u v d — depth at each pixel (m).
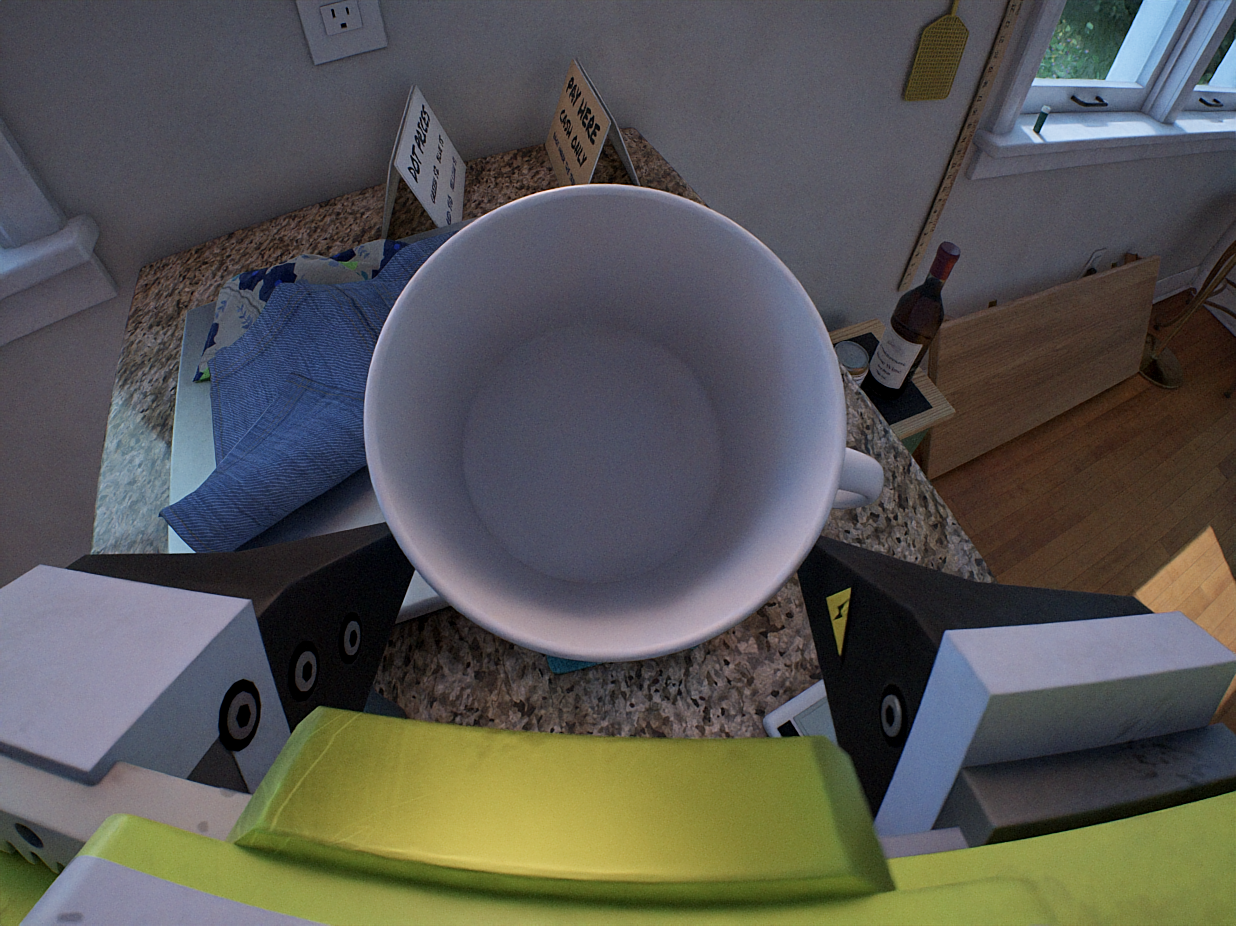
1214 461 1.441
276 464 0.298
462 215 0.543
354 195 0.573
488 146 0.609
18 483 0.648
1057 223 1.172
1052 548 1.300
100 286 0.510
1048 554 1.291
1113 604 0.065
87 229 0.456
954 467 1.391
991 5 0.652
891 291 1.133
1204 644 0.051
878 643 0.076
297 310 0.360
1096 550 1.290
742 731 0.292
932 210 0.963
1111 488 1.394
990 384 1.313
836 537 0.356
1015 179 0.987
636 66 0.593
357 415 0.324
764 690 0.304
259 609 0.064
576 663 0.310
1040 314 1.282
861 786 0.075
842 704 0.087
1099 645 0.054
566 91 0.554
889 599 0.074
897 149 0.826
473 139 0.595
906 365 0.892
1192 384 1.626
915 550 0.349
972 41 0.695
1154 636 0.054
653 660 0.315
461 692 0.304
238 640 0.058
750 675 0.309
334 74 0.481
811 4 0.590
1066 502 1.373
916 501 0.369
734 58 0.622
